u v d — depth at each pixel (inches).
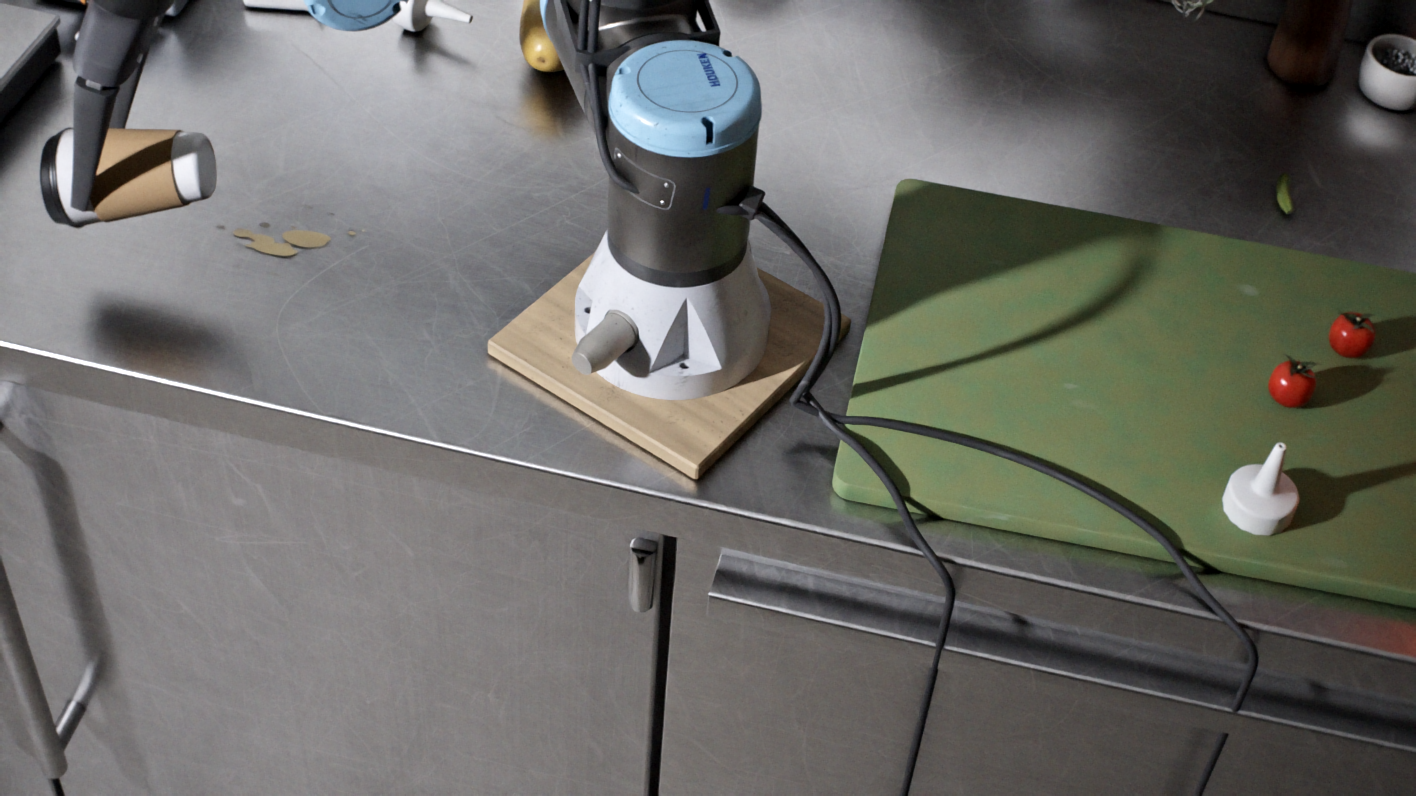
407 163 57.59
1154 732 52.69
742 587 51.06
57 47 59.57
